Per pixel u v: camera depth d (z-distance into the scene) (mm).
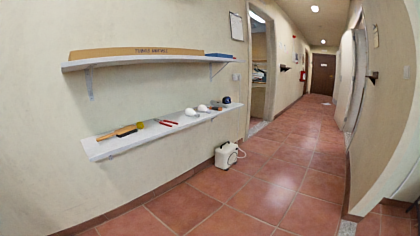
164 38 822
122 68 708
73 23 441
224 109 1076
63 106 541
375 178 499
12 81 323
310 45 5177
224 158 1338
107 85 678
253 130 2317
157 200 1043
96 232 659
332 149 1574
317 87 5777
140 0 615
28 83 388
